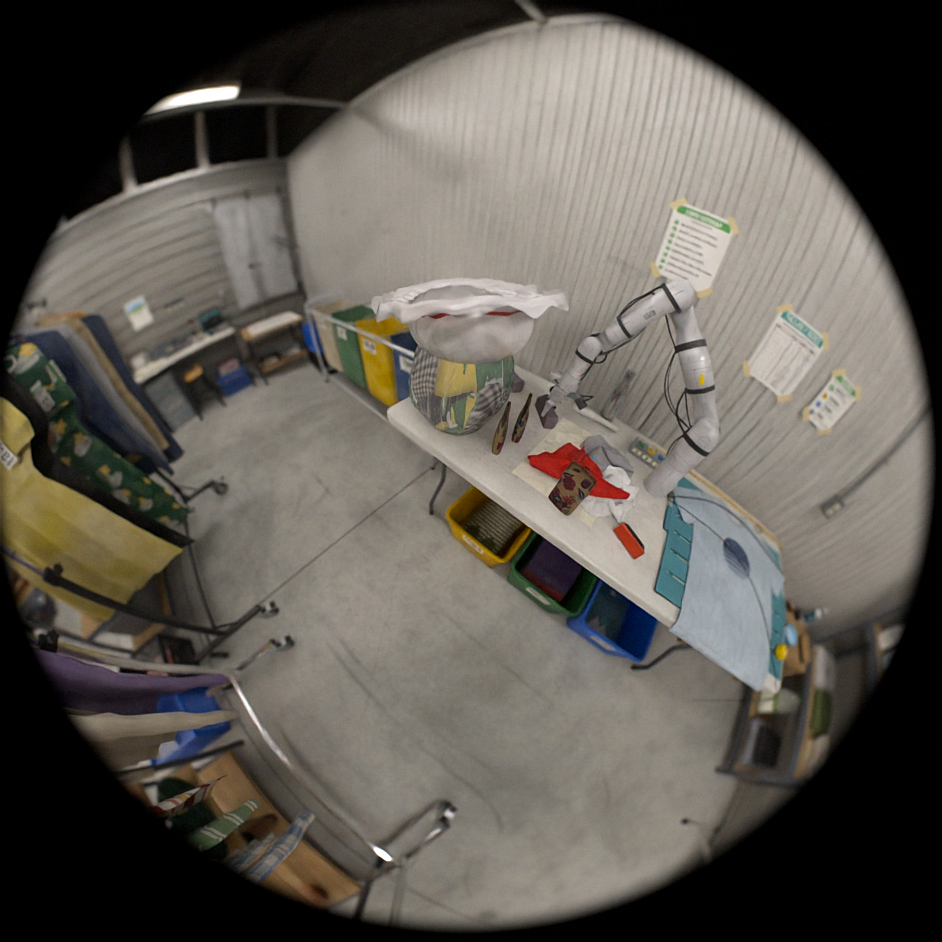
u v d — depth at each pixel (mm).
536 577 1112
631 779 482
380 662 892
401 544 1299
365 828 338
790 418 466
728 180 232
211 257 1352
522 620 1078
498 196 749
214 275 1488
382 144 775
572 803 449
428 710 772
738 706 581
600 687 840
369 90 487
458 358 609
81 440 254
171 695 395
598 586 976
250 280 1802
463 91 411
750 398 575
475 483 743
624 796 423
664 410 870
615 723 705
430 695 819
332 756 559
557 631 1042
